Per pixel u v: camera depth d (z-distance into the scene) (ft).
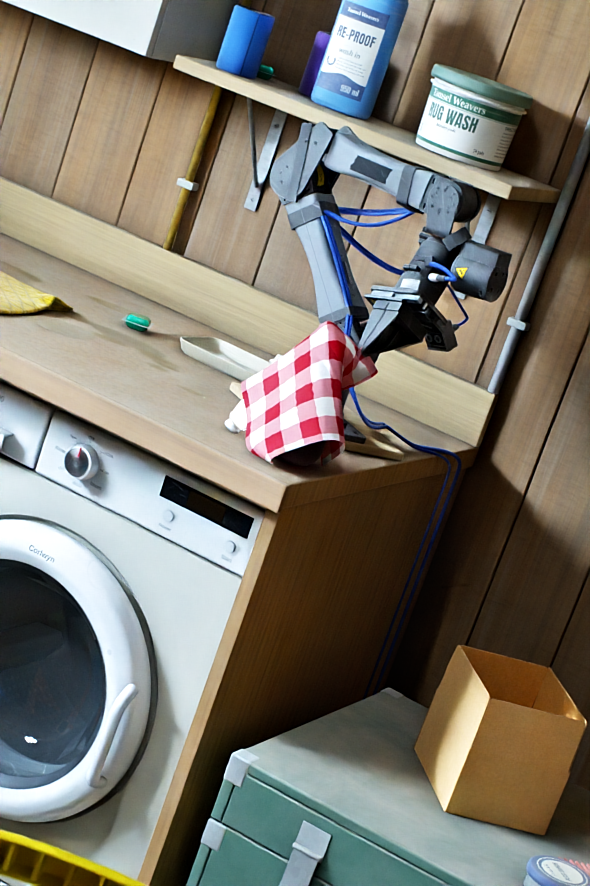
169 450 9.106
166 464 9.480
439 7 10.570
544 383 10.562
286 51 11.015
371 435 10.022
